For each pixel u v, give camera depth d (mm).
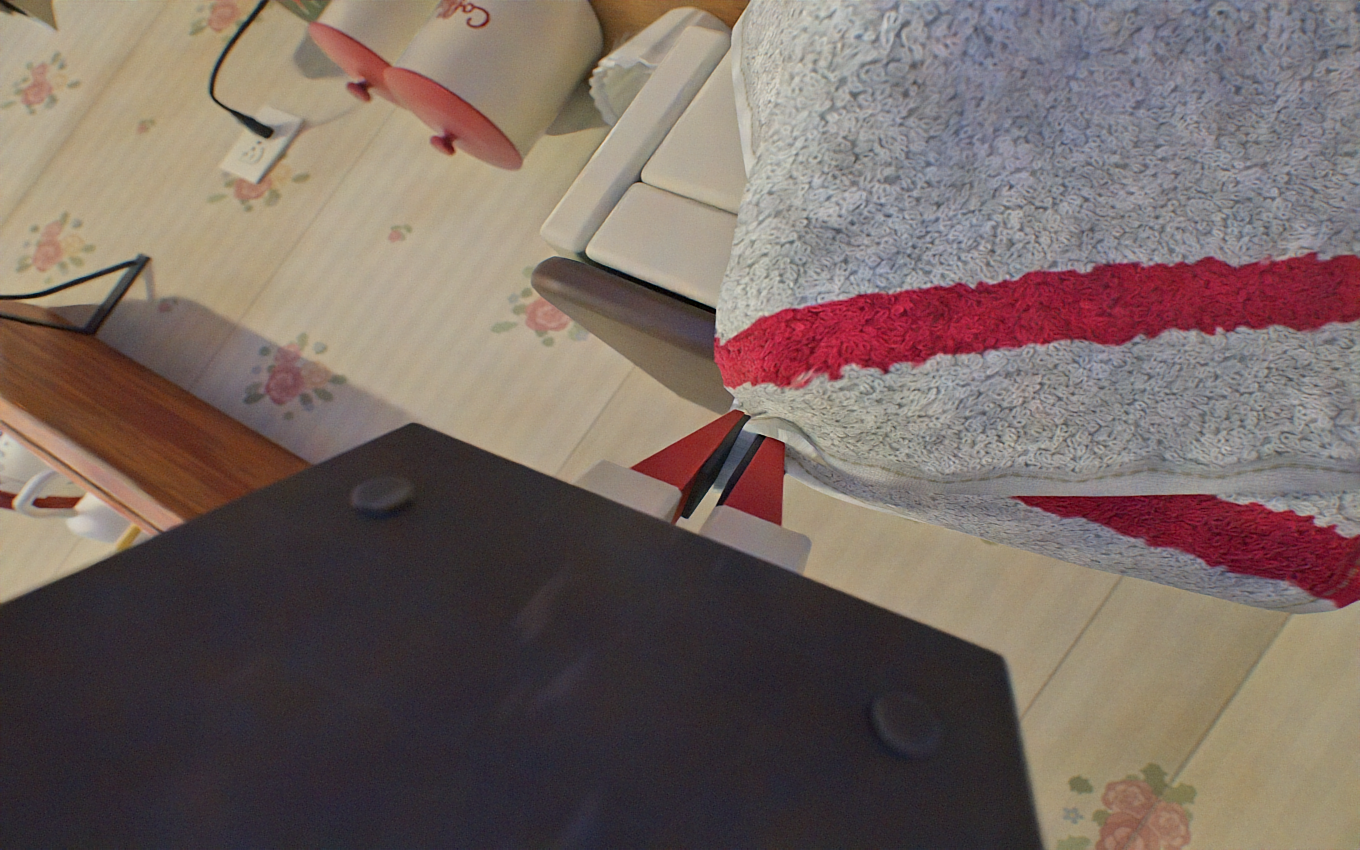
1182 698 364
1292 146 83
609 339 182
